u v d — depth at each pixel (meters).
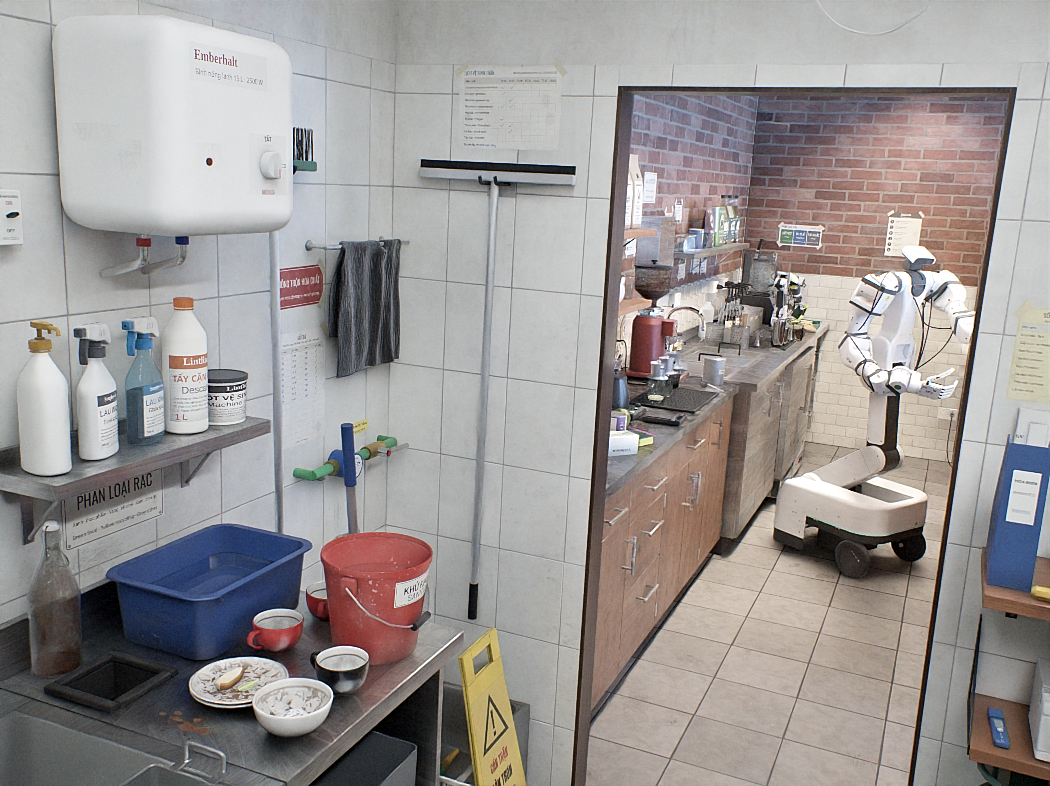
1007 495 2.071
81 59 1.679
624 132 2.567
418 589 1.923
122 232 1.945
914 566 5.041
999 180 2.207
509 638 2.928
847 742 3.395
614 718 3.458
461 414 2.861
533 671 2.914
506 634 2.929
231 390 2.095
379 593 1.870
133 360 2.013
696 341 6.057
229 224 1.805
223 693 1.767
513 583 2.889
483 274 2.755
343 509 2.805
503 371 2.782
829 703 3.644
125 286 1.969
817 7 2.295
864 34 2.206
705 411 4.179
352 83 2.578
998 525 2.089
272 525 2.511
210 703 1.726
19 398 1.707
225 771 1.558
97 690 1.862
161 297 2.060
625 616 3.531
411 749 2.135
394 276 2.743
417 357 2.888
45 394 1.679
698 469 4.318
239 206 1.809
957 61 2.201
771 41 2.347
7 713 1.705
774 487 6.086
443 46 2.685
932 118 6.742
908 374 4.419
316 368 2.592
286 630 1.919
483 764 2.615
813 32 2.308
